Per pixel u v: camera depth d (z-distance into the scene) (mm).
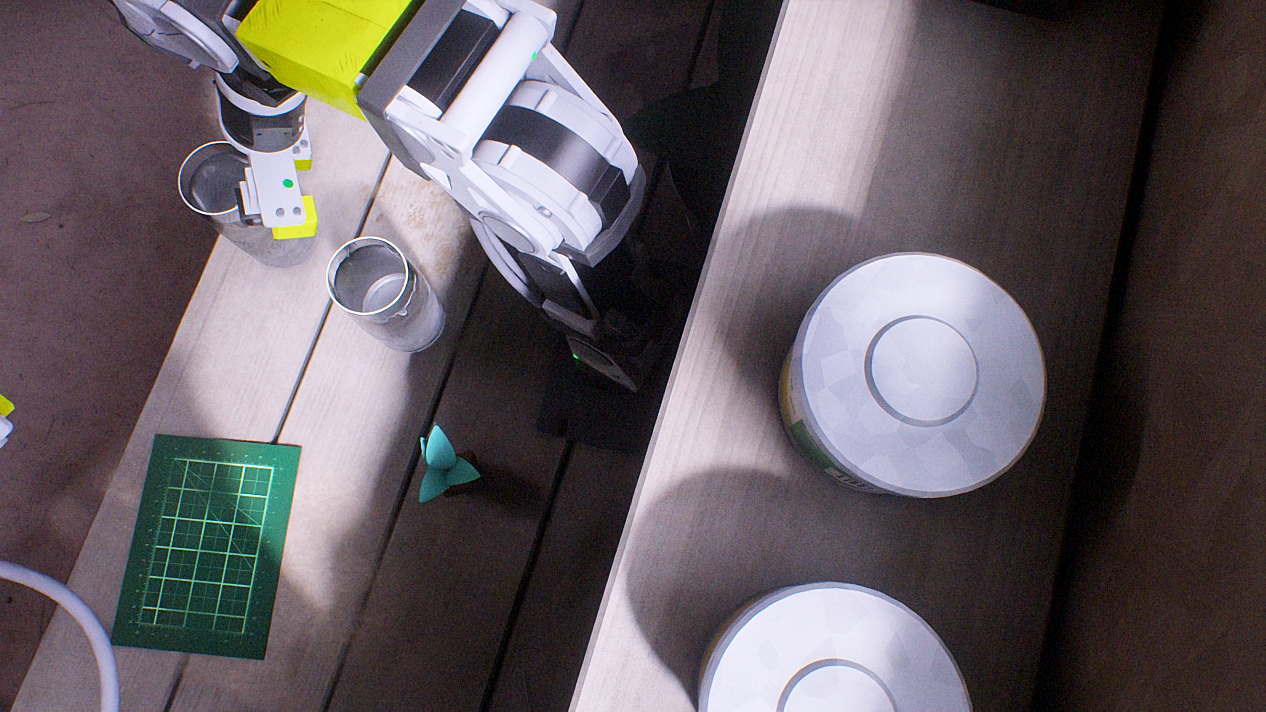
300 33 388
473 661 688
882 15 408
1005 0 400
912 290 311
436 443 611
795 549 353
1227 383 295
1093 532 351
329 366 744
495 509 716
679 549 353
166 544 707
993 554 352
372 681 685
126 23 467
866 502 357
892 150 393
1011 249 382
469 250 766
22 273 1687
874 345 306
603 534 711
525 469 723
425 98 359
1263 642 245
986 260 381
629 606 348
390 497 719
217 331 751
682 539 354
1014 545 353
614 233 430
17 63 1792
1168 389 329
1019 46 404
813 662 284
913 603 348
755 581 350
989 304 310
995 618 346
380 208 777
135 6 431
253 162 570
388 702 682
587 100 411
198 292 759
